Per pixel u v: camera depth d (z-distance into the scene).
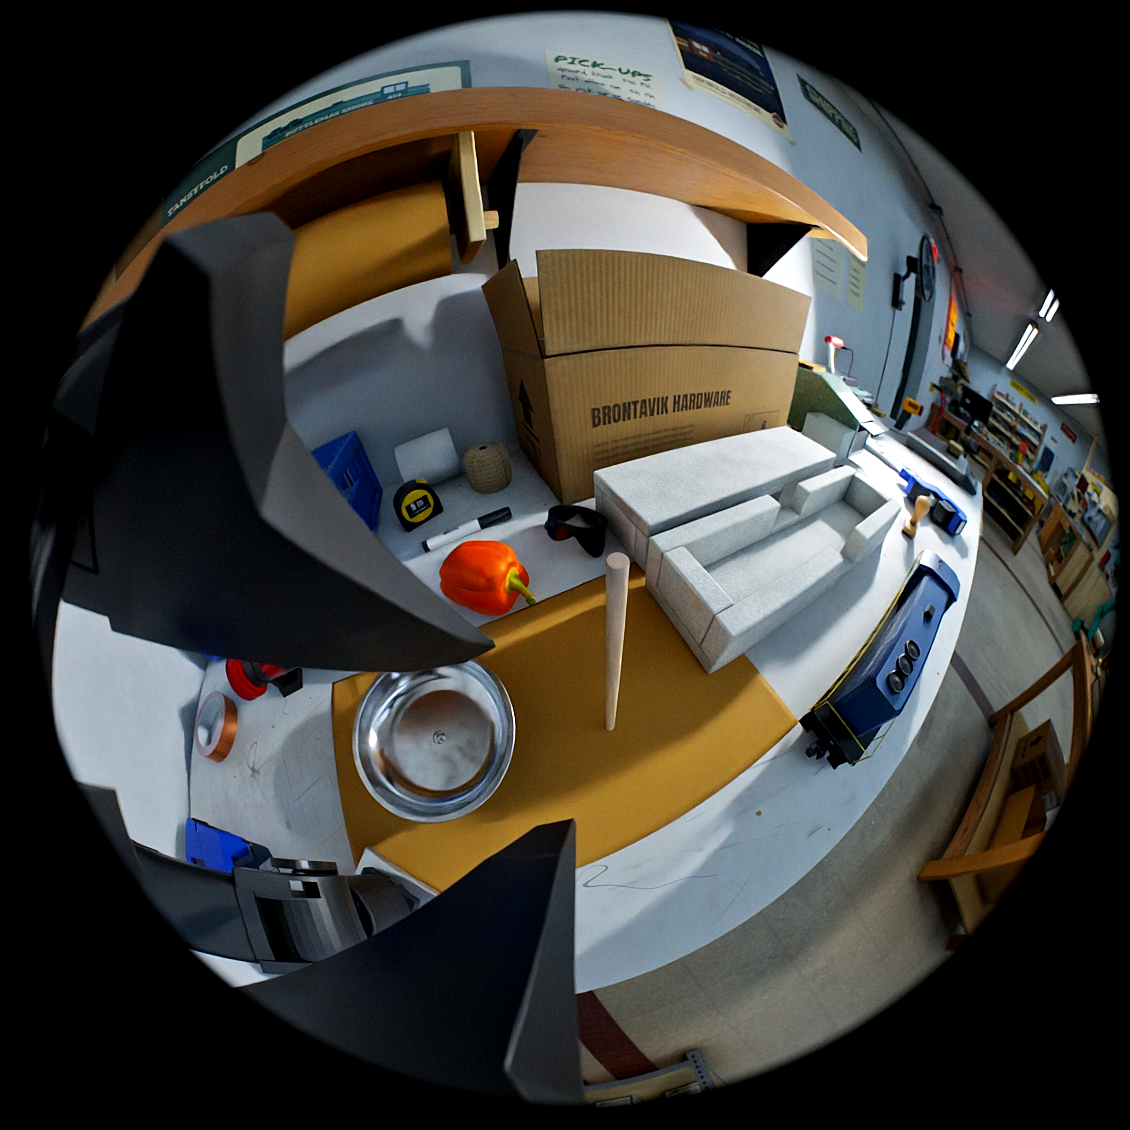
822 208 0.175
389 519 0.484
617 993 0.283
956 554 0.292
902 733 0.161
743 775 0.188
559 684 0.267
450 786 0.192
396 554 0.415
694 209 0.367
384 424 0.498
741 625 0.212
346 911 0.057
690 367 0.370
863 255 0.245
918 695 0.179
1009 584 0.869
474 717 0.235
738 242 0.442
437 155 0.130
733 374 0.400
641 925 0.113
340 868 0.129
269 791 0.164
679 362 0.359
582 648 0.291
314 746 0.215
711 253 0.459
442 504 0.494
